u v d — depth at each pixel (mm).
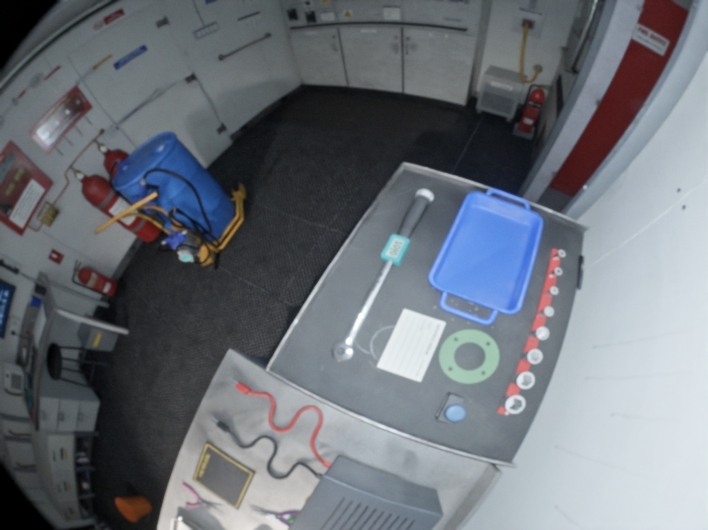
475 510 333
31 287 748
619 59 588
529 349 458
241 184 1867
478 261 540
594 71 726
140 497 774
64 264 1071
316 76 2488
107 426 1075
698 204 199
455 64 1848
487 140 2149
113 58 645
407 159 2043
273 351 1429
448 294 516
